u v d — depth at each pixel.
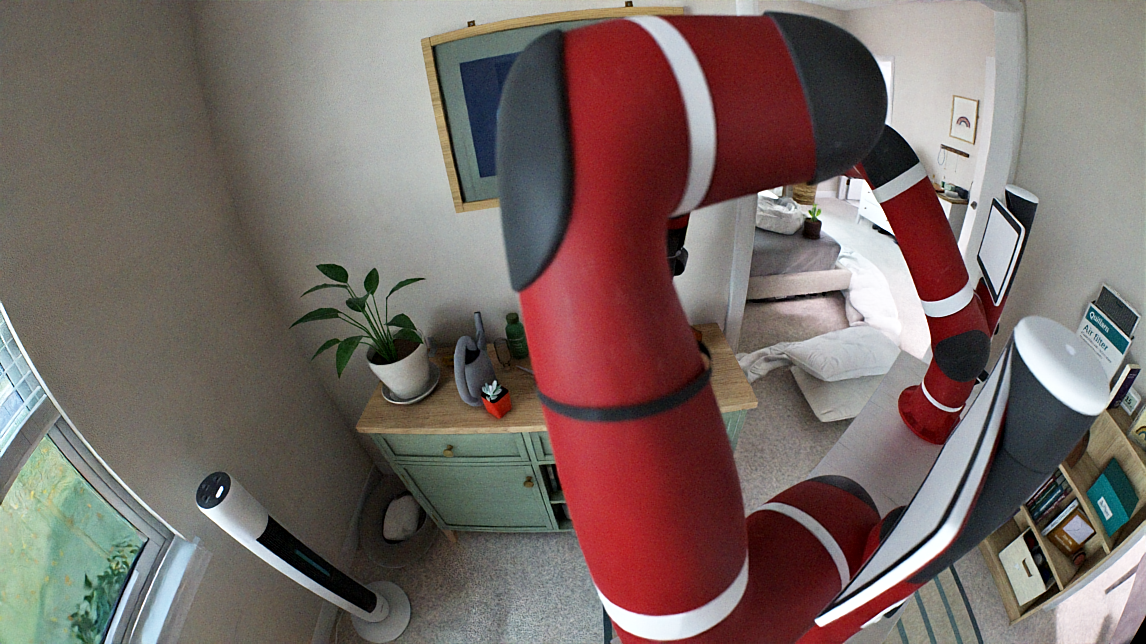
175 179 0.673
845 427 1.521
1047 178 0.587
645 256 0.130
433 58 0.737
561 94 0.123
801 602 0.202
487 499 1.134
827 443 1.476
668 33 0.123
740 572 0.174
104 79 0.343
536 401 0.949
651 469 0.141
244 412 0.916
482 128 0.841
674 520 0.146
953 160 2.236
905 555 0.113
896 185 0.417
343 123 0.827
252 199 0.924
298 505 1.062
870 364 1.467
